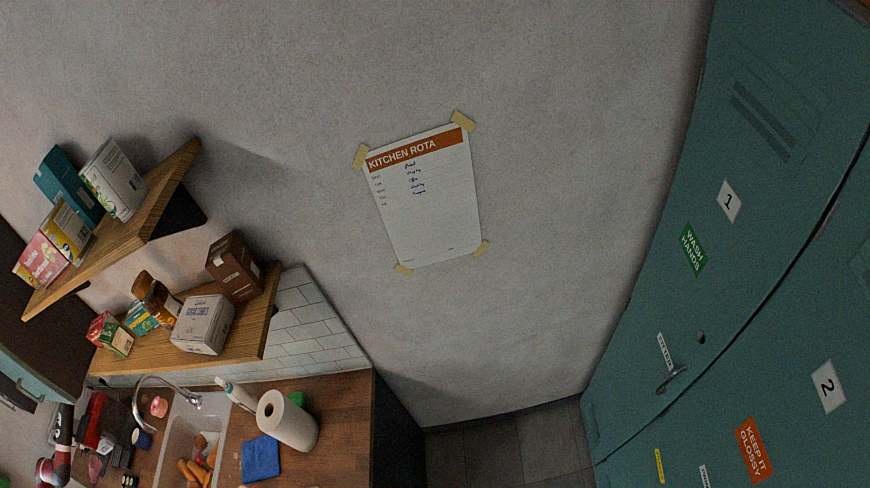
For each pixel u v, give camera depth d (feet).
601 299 2.871
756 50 0.762
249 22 1.305
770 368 0.910
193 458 4.323
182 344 2.100
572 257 2.436
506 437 5.168
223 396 4.125
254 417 3.770
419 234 2.255
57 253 1.597
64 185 1.554
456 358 3.597
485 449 5.191
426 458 5.474
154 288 2.180
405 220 2.167
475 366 3.764
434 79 1.533
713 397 1.417
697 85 1.352
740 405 1.140
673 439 1.917
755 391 1.018
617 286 2.730
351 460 3.087
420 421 5.265
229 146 1.762
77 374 2.736
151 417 4.395
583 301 2.881
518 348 3.486
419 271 2.542
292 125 1.696
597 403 3.857
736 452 1.135
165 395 4.567
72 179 1.620
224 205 2.069
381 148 1.797
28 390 3.005
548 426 4.976
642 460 2.483
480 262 2.472
